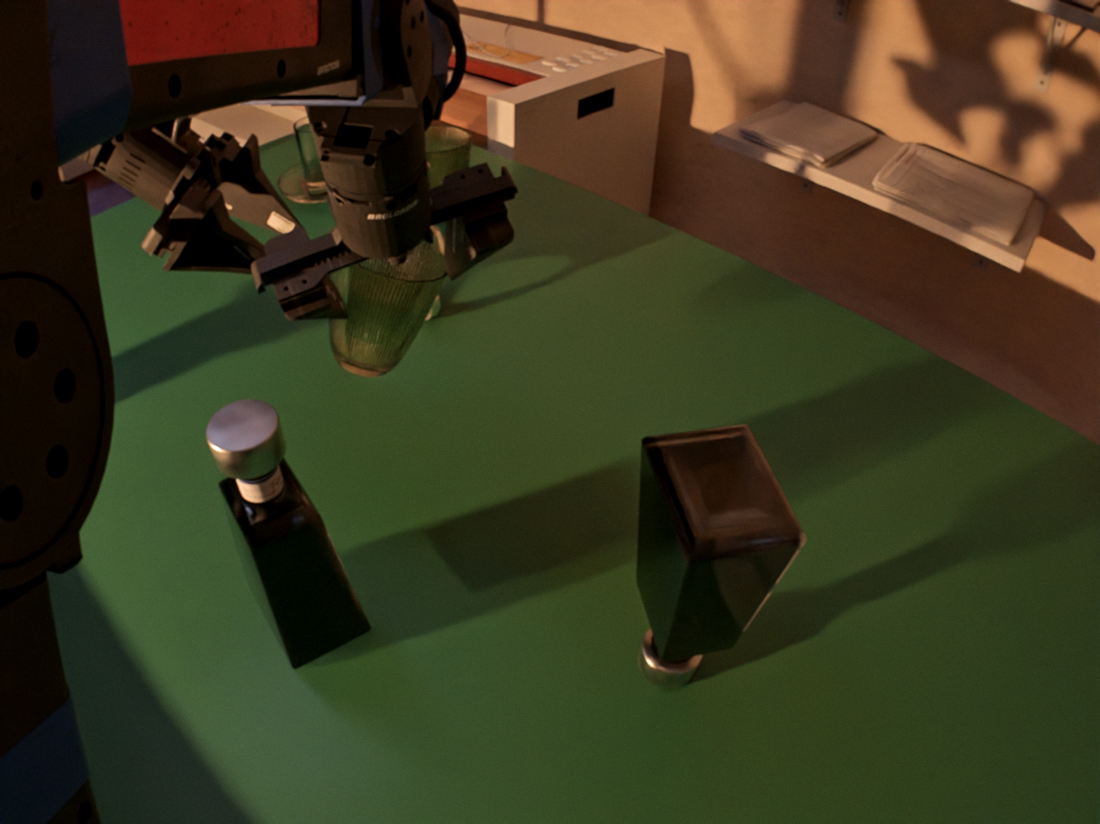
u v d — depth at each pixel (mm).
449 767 417
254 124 1810
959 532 558
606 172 1315
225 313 748
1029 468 613
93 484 126
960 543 549
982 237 905
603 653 480
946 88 1043
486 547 543
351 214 394
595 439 629
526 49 1305
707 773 417
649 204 1486
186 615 482
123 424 621
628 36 1395
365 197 375
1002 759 410
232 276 801
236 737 419
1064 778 394
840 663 473
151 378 669
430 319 746
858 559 539
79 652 449
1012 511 574
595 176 1295
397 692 453
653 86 1297
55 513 115
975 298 1191
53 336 111
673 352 719
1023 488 594
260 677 452
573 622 498
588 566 533
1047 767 402
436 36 333
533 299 777
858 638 487
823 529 561
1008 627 488
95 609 477
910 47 1048
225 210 461
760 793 406
